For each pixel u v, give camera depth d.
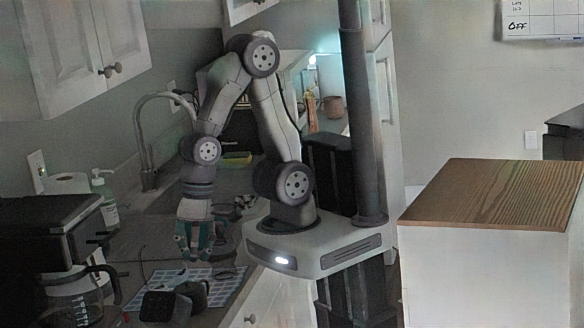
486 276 3.100
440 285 3.136
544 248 3.033
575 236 3.216
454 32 5.070
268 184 1.895
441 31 5.062
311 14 4.010
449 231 3.055
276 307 2.666
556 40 5.047
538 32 5.096
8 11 1.861
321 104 3.953
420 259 3.109
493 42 5.109
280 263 1.885
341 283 2.126
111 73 2.188
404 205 5.024
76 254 1.862
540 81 5.214
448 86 5.178
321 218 2.008
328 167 2.019
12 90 1.918
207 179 1.761
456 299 3.148
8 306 1.905
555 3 5.045
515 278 3.088
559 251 3.030
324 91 4.139
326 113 3.894
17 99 1.925
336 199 2.030
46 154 2.517
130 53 2.376
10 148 2.341
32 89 1.920
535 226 3.008
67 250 1.844
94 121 2.811
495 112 5.257
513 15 5.049
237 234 2.607
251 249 1.948
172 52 3.485
